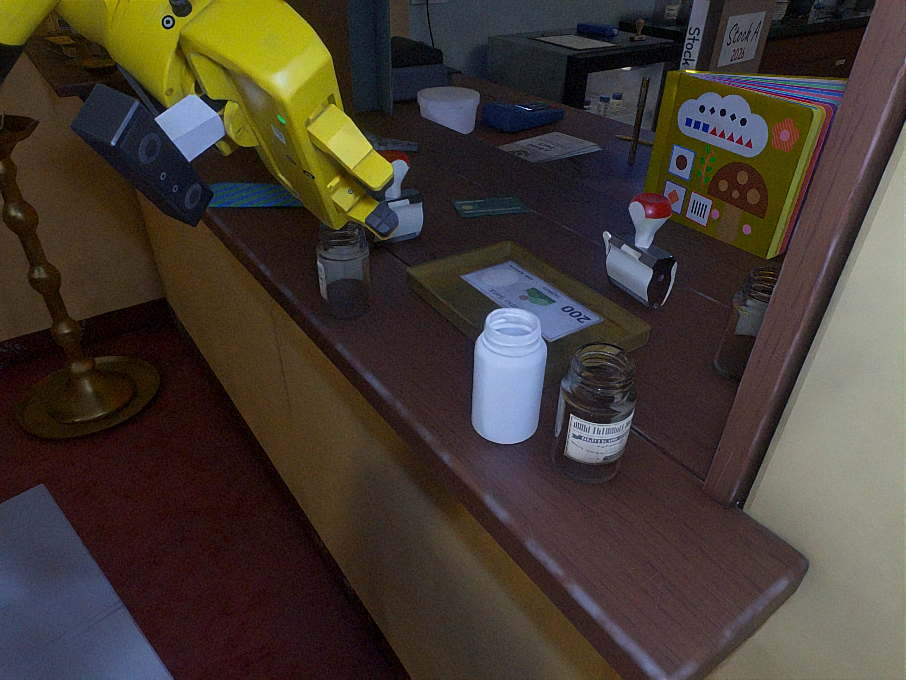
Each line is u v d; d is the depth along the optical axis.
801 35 3.054
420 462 0.790
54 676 0.412
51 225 1.956
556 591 0.349
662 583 0.339
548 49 2.268
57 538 0.502
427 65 1.363
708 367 0.504
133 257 2.148
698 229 0.821
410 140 1.000
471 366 0.499
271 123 0.352
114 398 1.903
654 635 0.314
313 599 1.394
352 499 1.099
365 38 1.076
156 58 0.368
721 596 0.333
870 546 0.325
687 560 0.351
